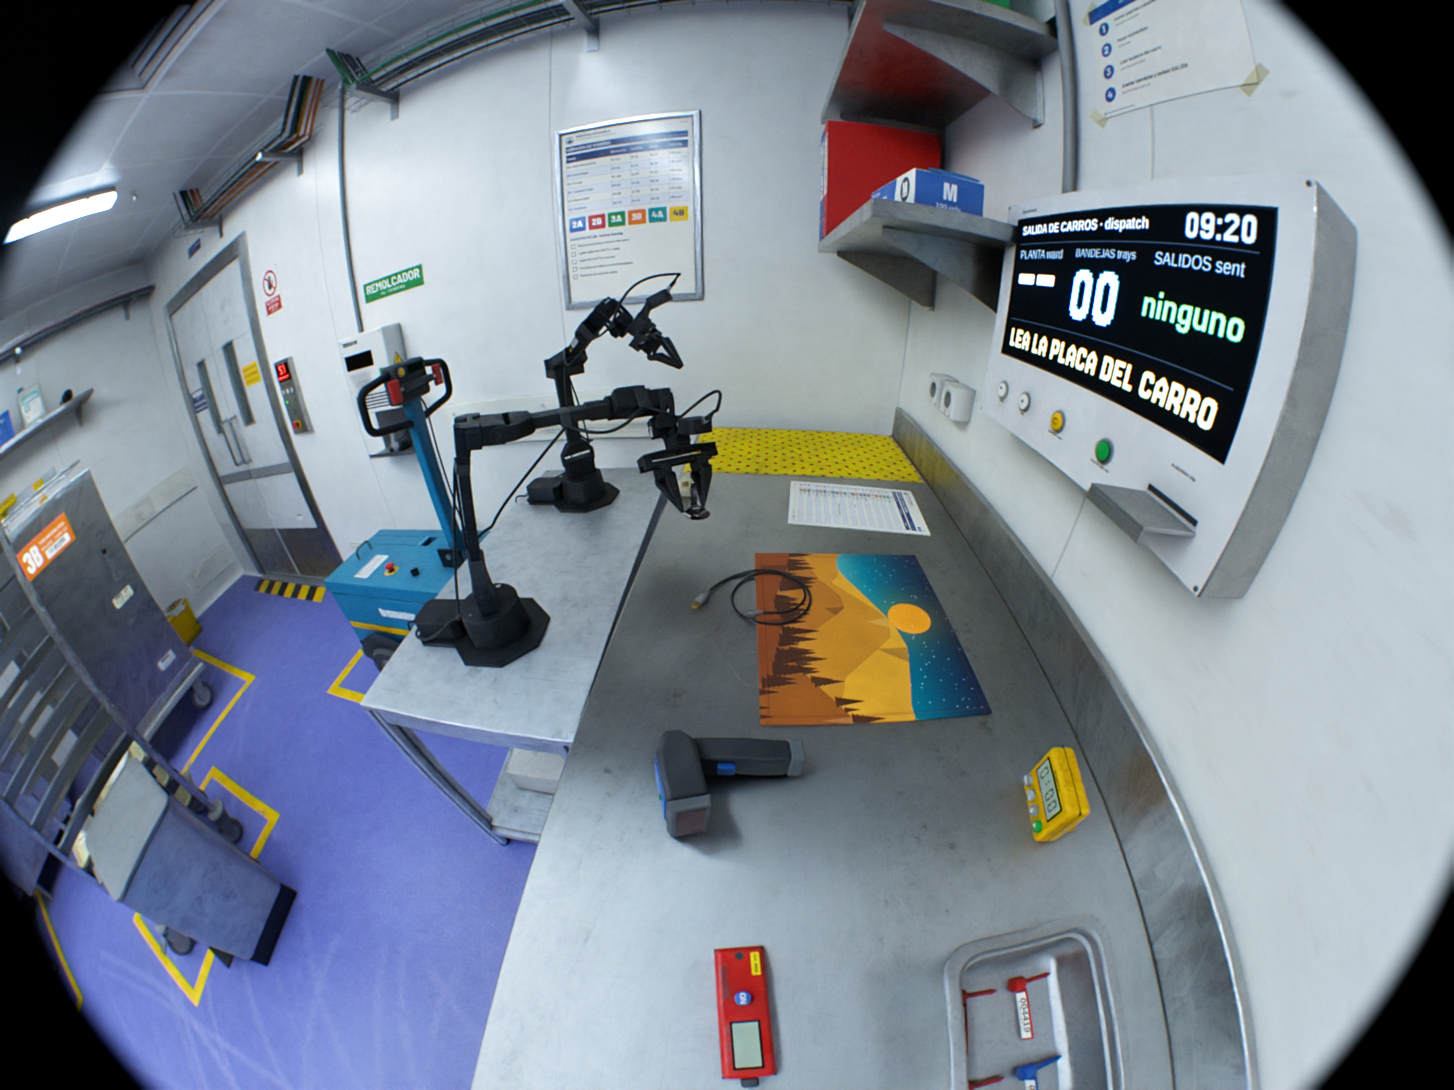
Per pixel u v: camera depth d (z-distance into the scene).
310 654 1.656
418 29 0.538
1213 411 0.211
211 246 0.874
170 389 1.319
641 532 1.158
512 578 0.990
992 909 0.296
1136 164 0.249
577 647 0.810
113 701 0.628
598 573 1.007
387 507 1.798
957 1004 0.194
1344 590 0.123
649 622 0.647
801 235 1.103
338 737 1.304
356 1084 0.332
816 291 1.204
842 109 0.702
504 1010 0.223
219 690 1.343
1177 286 0.216
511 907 0.927
